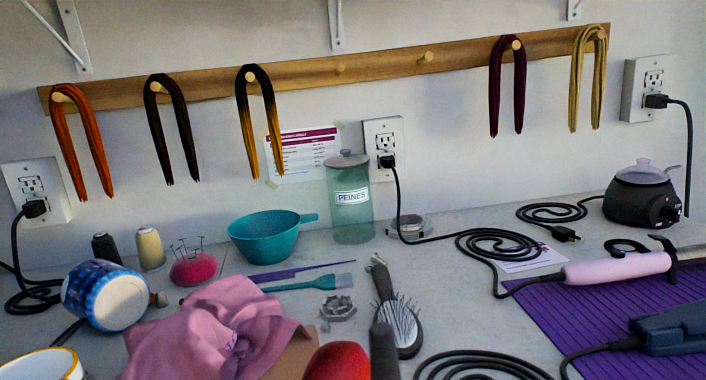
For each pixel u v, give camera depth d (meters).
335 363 0.449
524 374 0.494
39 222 0.838
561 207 0.907
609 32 0.860
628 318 0.563
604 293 0.615
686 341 0.497
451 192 0.944
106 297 0.621
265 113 0.853
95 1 0.768
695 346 0.495
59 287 0.805
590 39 0.818
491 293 0.648
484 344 0.548
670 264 0.616
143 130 0.839
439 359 0.531
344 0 0.808
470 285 0.672
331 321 0.619
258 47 0.816
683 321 0.493
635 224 0.789
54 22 0.771
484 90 0.886
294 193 0.907
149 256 0.810
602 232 0.789
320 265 0.770
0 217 0.860
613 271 0.607
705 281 0.620
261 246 0.764
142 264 0.815
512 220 0.872
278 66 0.813
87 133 0.775
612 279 0.612
